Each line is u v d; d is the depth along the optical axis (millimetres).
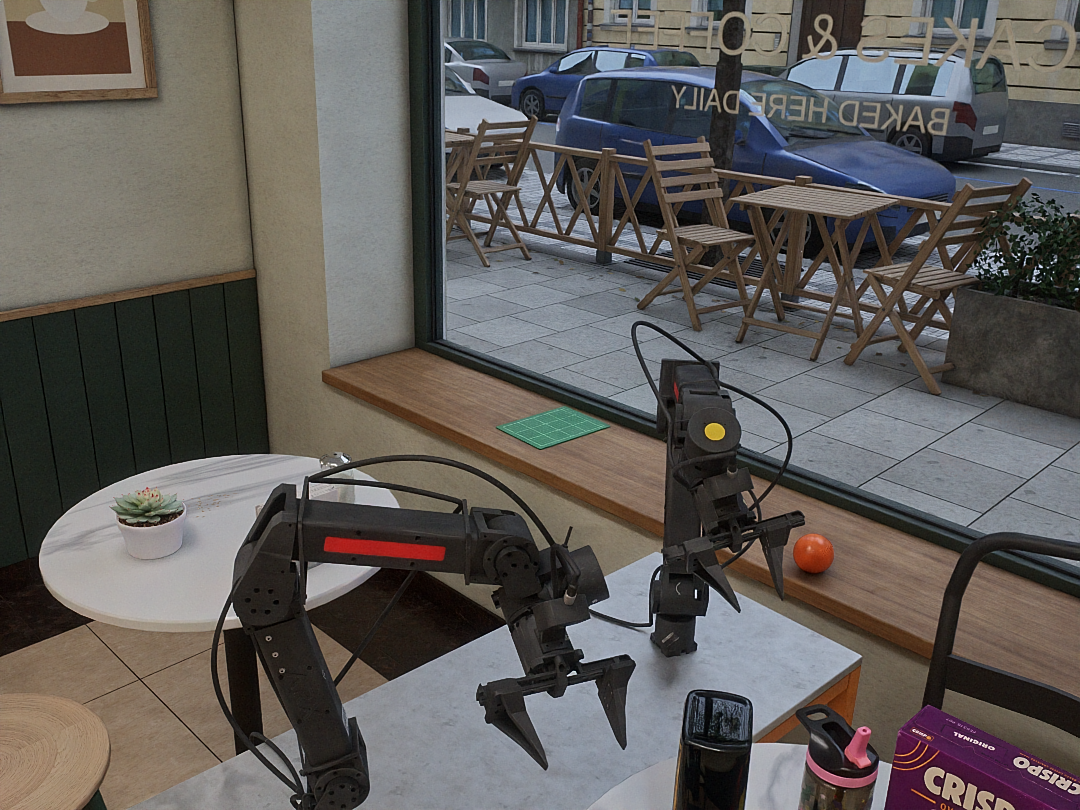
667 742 1347
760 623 1615
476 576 1051
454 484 2661
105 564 1627
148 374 2973
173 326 2988
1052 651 1715
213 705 2416
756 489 2273
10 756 1584
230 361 3156
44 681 2486
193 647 2631
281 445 3289
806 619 1947
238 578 990
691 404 1257
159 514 1638
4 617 2738
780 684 1469
